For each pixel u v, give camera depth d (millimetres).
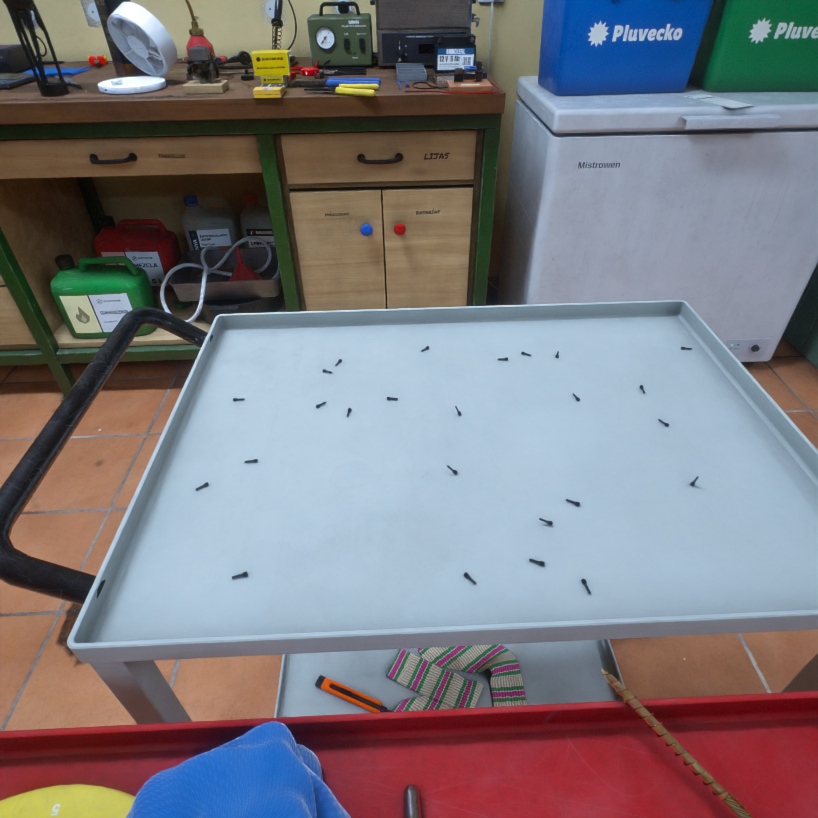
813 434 1704
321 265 1641
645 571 437
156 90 1400
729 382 627
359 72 1555
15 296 1637
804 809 315
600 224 1596
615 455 538
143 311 638
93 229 2100
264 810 269
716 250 1662
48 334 1741
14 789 327
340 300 1717
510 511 486
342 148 1439
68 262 1695
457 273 1676
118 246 1941
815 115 1431
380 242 1604
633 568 439
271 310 1886
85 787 314
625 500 494
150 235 1972
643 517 479
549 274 1689
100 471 1615
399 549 456
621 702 341
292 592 426
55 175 1451
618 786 325
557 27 1469
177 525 478
